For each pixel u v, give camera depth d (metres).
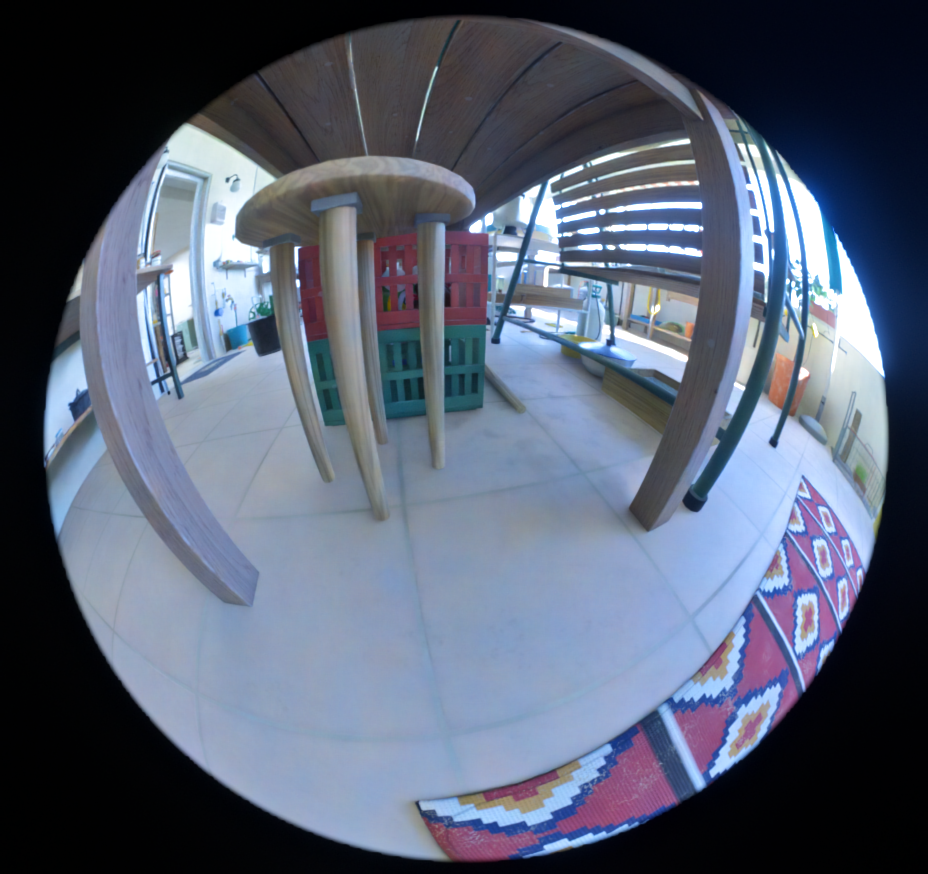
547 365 1.050
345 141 0.278
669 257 0.520
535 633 0.238
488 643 0.231
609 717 0.133
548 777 0.080
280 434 0.579
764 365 0.229
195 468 0.437
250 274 2.178
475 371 0.616
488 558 0.329
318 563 0.303
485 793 0.070
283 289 0.258
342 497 0.414
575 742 0.116
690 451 0.263
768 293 0.254
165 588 0.173
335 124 0.197
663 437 0.309
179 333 2.162
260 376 1.025
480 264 0.488
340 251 0.184
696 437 0.251
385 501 0.365
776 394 0.993
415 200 0.200
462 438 0.573
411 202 0.206
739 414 0.286
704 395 0.231
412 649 0.222
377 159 0.122
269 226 0.167
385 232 0.339
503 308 1.256
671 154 0.248
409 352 0.556
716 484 0.421
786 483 0.374
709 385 0.221
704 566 0.267
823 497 0.251
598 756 0.090
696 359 0.233
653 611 0.233
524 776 0.089
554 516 0.389
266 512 0.365
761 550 0.247
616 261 0.752
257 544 0.308
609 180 0.543
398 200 0.194
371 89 0.115
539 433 0.595
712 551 0.286
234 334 1.889
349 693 0.165
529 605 0.269
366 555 0.324
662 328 2.048
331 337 0.229
